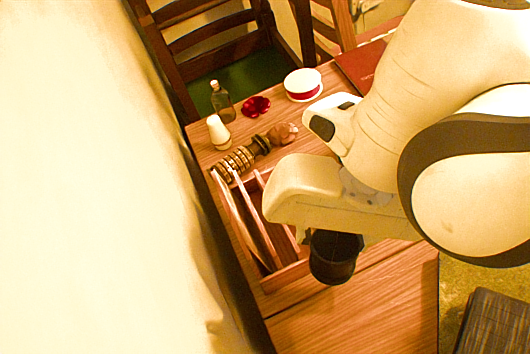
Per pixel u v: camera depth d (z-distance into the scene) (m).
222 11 1.489
